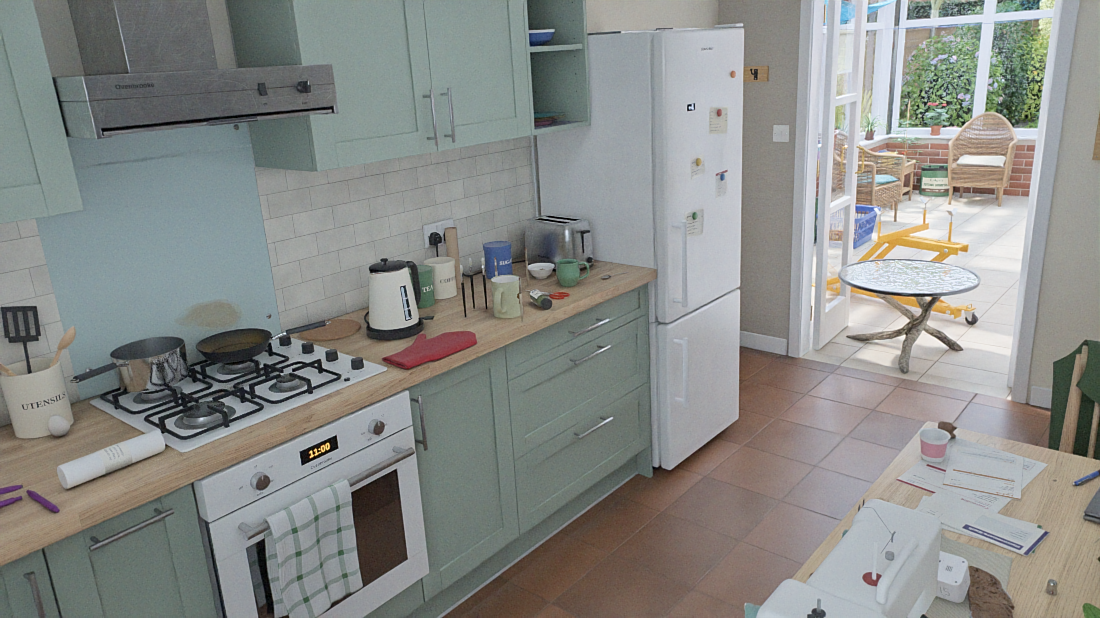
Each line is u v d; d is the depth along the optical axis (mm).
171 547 1842
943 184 8641
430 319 2578
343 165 2329
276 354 2400
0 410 2059
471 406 2531
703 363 3468
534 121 3004
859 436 3673
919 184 9047
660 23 3995
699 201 3240
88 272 2163
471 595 2751
